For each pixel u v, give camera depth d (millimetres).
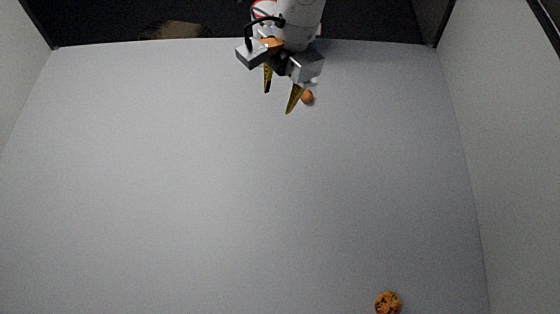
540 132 695
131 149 1148
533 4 667
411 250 956
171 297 903
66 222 1014
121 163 1121
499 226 859
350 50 1358
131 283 921
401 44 1376
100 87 1300
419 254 949
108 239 987
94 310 877
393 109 1207
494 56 901
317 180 1077
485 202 950
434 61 1327
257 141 1152
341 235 987
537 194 698
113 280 924
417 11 2512
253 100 1238
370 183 1067
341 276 928
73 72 1354
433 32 2192
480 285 890
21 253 955
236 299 902
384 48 1363
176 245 980
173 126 1191
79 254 961
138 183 1083
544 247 652
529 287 687
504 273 806
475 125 1033
